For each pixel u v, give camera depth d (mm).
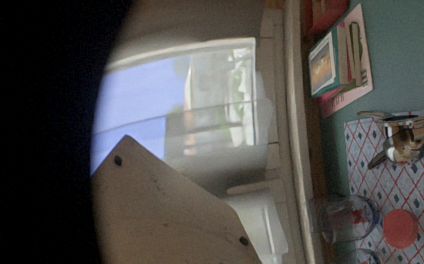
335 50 576
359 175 653
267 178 711
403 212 473
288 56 700
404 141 406
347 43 578
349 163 685
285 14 708
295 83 682
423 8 420
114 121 374
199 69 578
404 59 481
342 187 742
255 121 585
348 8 612
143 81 462
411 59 466
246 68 660
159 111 466
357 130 636
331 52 590
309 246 725
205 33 551
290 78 697
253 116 566
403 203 531
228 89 591
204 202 105
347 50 579
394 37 493
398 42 487
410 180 506
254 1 592
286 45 710
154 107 458
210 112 495
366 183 632
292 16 667
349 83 607
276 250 598
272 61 691
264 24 668
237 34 619
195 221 82
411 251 528
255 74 653
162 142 473
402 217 471
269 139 693
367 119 596
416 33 445
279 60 724
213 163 571
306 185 704
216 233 89
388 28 503
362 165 636
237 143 602
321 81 648
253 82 638
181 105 506
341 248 802
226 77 606
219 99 570
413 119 391
